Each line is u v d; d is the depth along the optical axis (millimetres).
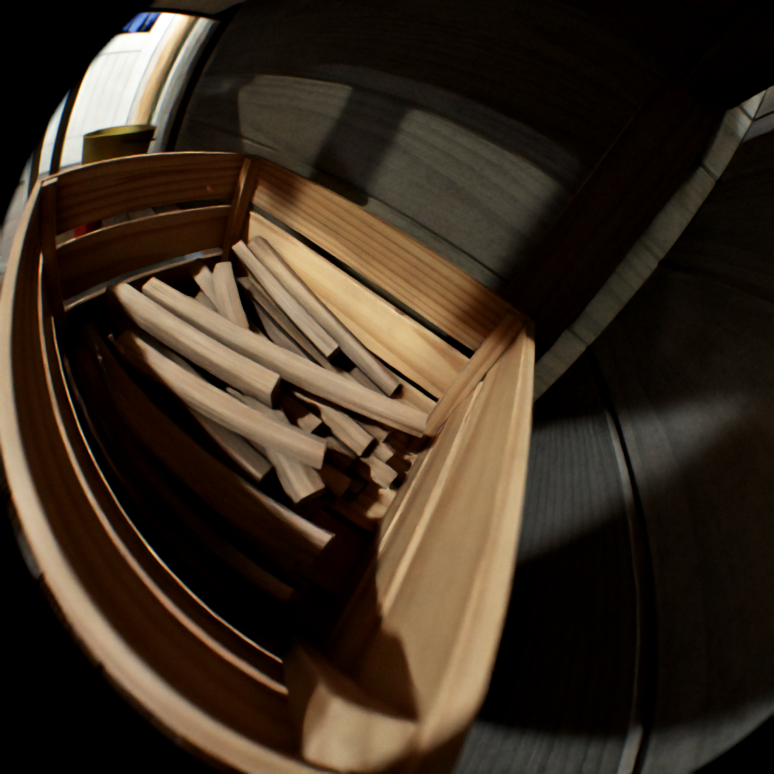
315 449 169
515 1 173
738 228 166
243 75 308
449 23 221
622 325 332
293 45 265
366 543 241
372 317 310
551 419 364
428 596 72
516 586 186
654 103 174
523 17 191
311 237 286
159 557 81
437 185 362
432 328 463
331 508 252
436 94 294
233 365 170
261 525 120
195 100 351
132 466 97
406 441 371
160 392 146
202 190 212
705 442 124
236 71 301
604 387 298
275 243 302
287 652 82
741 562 58
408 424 237
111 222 252
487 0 181
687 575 80
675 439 150
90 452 77
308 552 122
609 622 96
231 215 278
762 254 126
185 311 172
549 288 315
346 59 280
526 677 99
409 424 238
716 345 153
